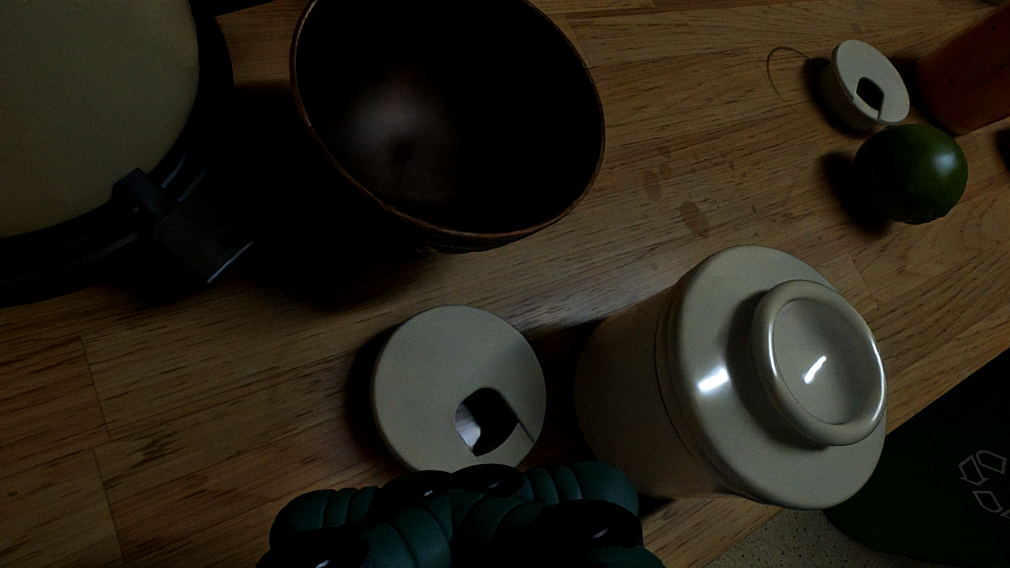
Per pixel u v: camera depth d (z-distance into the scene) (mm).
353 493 112
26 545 188
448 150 270
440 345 238
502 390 241
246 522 212
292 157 267
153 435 211
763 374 192
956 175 365
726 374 200
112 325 217
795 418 189
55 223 192
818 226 389
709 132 379
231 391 225
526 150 264
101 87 164
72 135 167
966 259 440
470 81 267
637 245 325
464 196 264
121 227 213
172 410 215
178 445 212
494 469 114
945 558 1297
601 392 249
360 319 253
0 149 155
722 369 200
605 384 247
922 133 372
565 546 85
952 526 1187
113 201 202
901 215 384
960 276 430
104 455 203
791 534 1401
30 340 206
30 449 196
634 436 233
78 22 146
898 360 373
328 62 226
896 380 366
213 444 217
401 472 238
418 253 274
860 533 1405
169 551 201
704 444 196
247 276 242
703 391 196
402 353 231
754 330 198
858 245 398
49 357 207
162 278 229
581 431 268
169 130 207
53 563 189
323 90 230
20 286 195
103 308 218
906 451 1217
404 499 105
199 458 213
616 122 351
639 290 315
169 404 216
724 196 364
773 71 429
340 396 239
